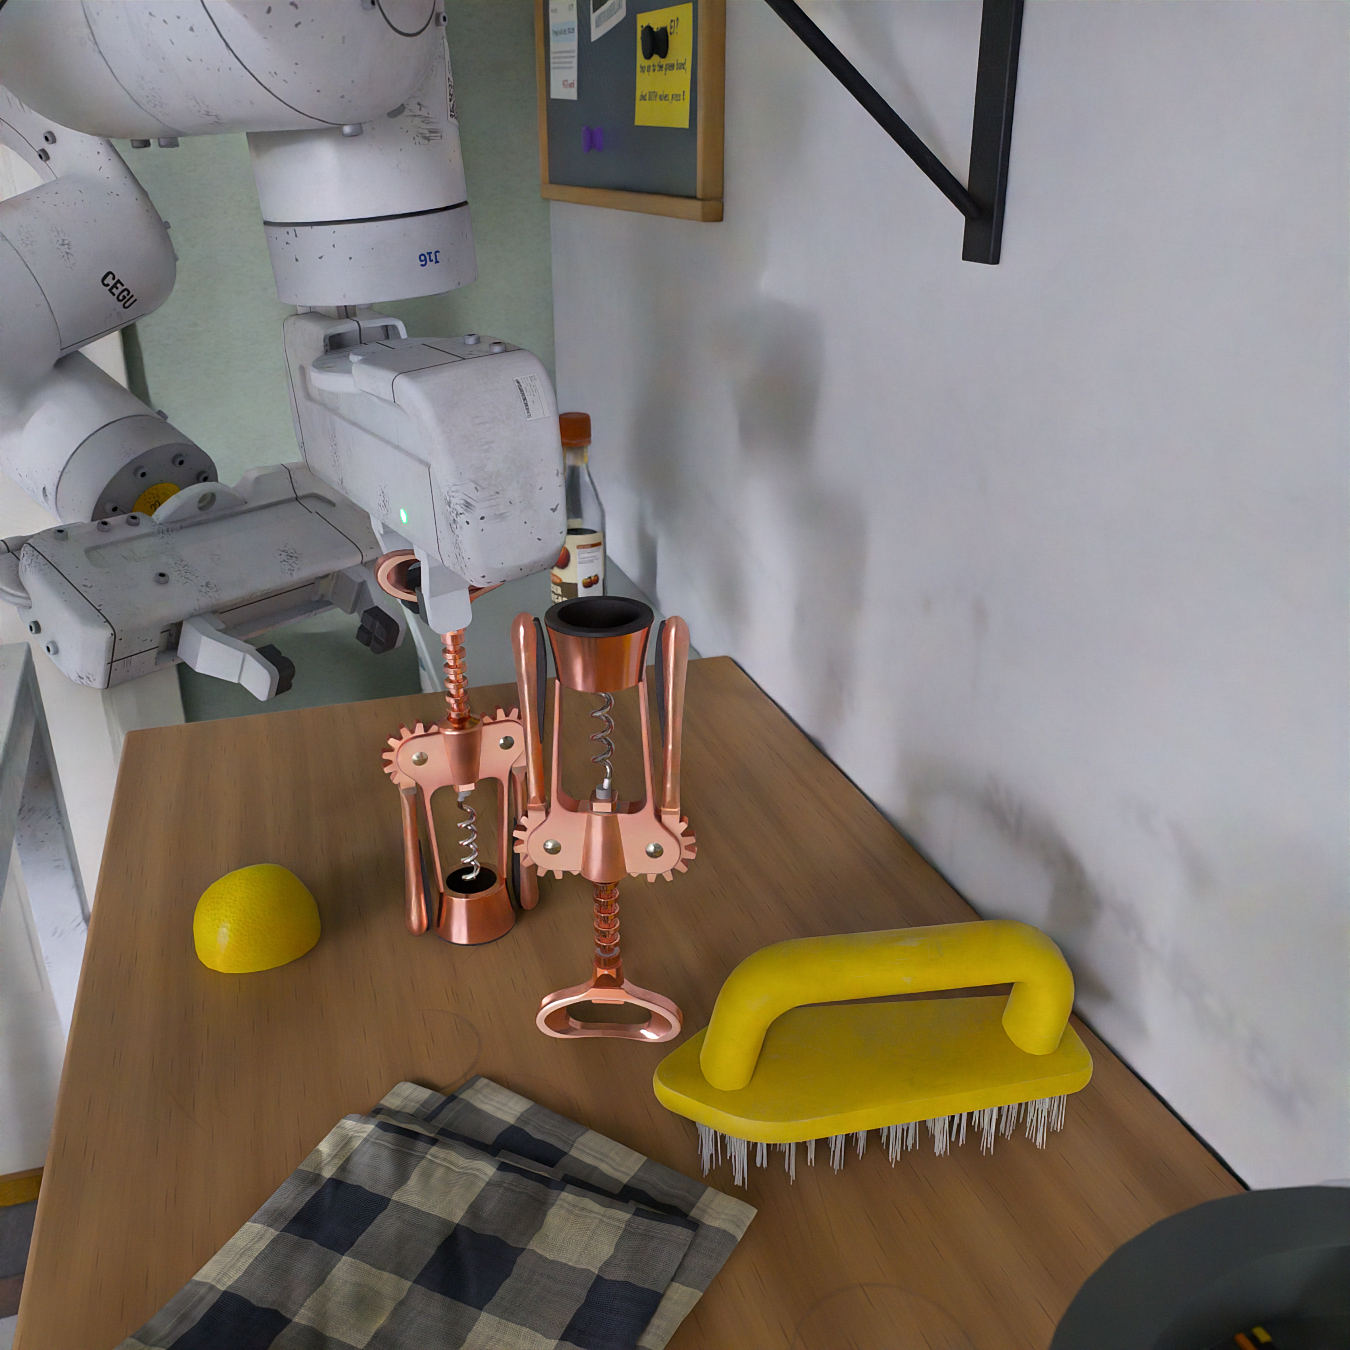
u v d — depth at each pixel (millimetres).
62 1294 395
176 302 1196
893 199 598
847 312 660
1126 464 458
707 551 930
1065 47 460
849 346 663
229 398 1245
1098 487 475
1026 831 555
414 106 412
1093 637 490
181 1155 451
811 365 712
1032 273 498
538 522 422
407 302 1264
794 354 733
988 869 591
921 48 556
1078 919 524
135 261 596
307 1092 482
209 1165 447
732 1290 398
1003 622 552
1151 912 476
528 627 440
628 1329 378
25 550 532
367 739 774
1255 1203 235
